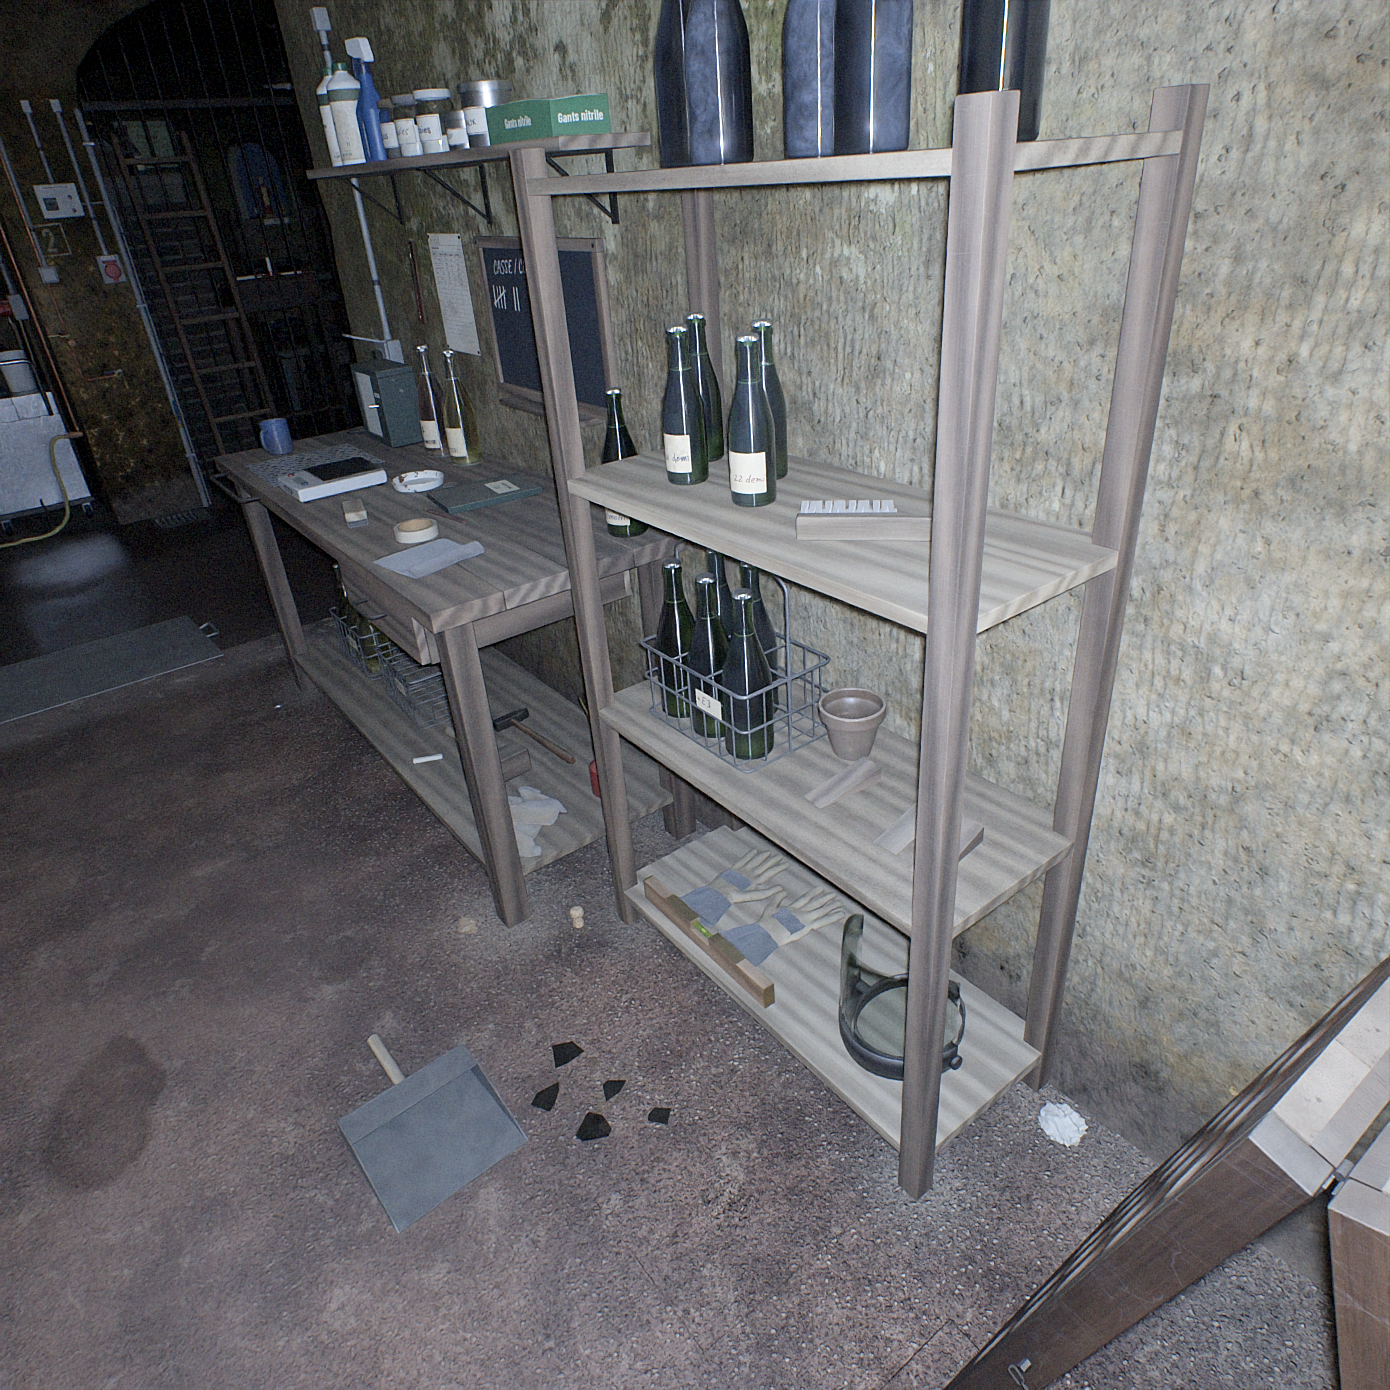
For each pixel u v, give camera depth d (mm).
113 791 2772
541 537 2055
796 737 1723
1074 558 1189
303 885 2336
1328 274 959
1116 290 1132
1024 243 1205
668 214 1741
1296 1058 989
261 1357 1392
